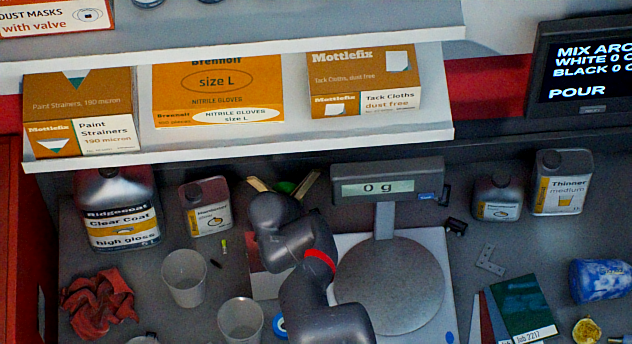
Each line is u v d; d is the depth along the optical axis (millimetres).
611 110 2956
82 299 3190
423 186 2929
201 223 3220
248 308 3179
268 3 2543
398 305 3098
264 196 2806
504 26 2917
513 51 2995
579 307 3142
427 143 3261
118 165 2810
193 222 3208
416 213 3269
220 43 2508
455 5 2522
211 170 3279
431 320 3091
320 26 2515
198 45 2508
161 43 2514
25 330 3023
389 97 2764
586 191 3173
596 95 2894
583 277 3071
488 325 3126
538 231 3233
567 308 3143
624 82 2860
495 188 3149
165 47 2510
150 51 2490
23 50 2521
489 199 3161
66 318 3189
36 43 2527
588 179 3121
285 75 2864
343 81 2754
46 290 3316
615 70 2821
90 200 3061
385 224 3114
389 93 2752
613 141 3278
